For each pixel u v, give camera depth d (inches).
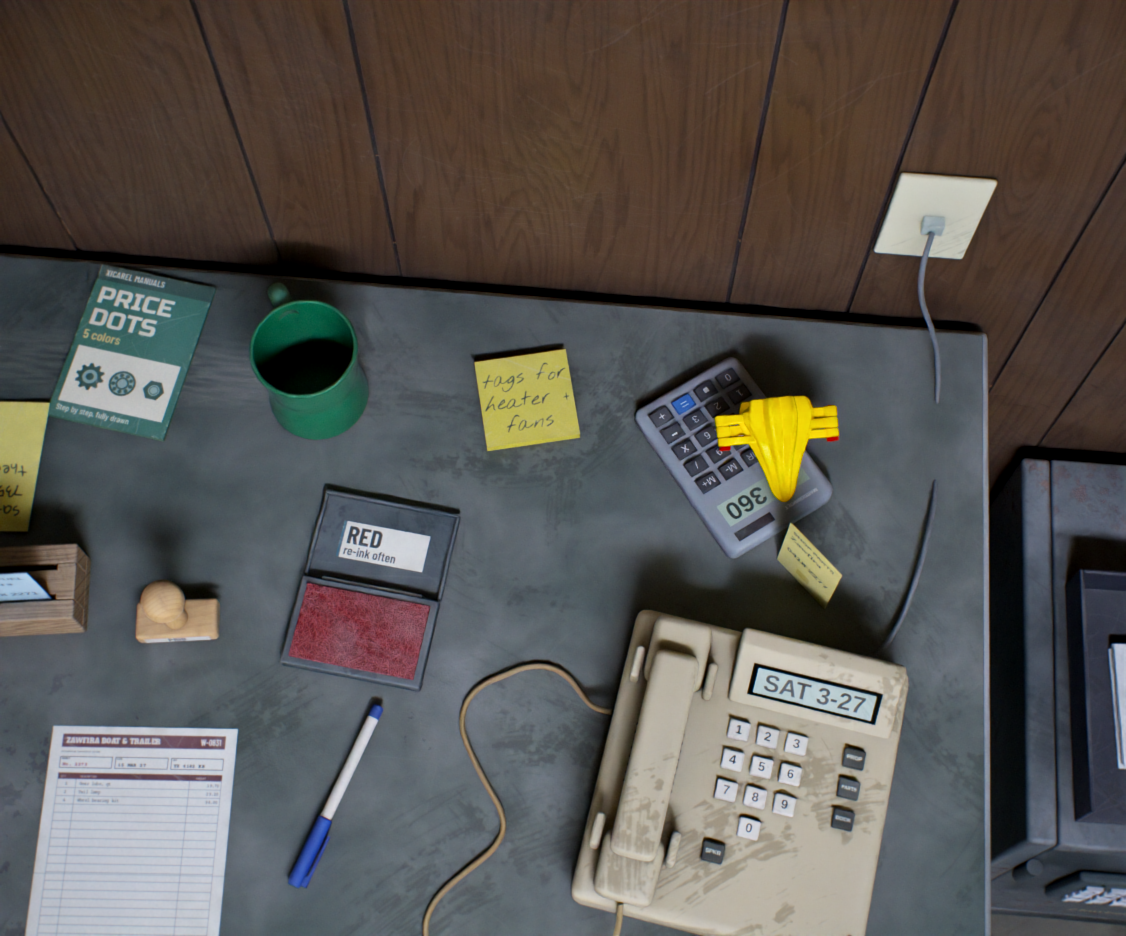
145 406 52.39
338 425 51.59
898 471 51.91
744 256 51.67
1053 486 62.10
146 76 45.21
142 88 45.79
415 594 49.99
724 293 54.10
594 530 51.13
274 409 51.68
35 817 47.82
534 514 51.31
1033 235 48.95
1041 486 62.07
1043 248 49.60
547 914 46.90
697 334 53.62
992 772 63.14
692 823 46.22
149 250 54.83
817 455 52.09
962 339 53.60
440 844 47.60
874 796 46.53
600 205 49.53
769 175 47.14
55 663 49.50
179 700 49.10
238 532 51.05
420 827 47.78
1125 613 60.10
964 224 48.33
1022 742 59.03
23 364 53.09
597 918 46.87
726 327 53.72
